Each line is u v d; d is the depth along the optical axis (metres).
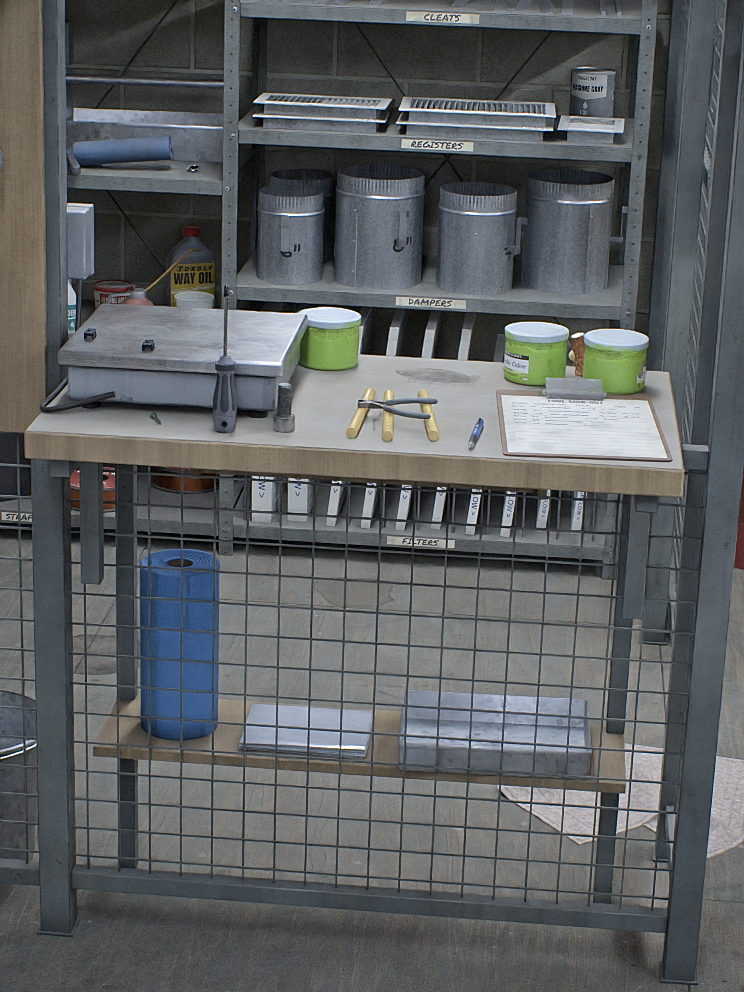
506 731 3.494
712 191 3.378
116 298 5.235
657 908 3.380
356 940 3.472
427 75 5.195
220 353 3.012
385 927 3.514
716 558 3.150
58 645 3.292
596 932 3.520
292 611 4.813
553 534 5.117
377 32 5.174
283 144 4.808
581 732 3.499
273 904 3.573
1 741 3.743
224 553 5.135
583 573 5.102
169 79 5.109
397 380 3.242
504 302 4.877
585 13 4.729
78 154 4.919
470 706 3.519
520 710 3.516
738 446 3.092
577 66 5.155
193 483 5.317
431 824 3.355
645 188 5.234
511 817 3.899
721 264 3.386
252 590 4.927
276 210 4.906
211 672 3.418
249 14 4.723
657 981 3.382
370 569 5.080
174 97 5.269
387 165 5.040
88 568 3.220
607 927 3.372
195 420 3.012
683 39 4.890
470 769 3.319
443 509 5.230
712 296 3.431
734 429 3.085
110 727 3.461
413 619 4.791
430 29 5.160
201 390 3.011
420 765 3.325
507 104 4.919
